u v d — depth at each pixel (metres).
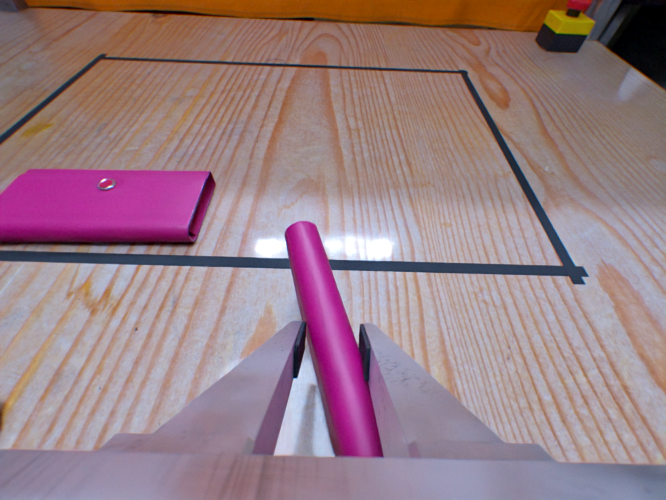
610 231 0.311
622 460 0.189
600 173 0.370
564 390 0.213
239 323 0.234
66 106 0.417
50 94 0.436
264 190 0.328
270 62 0.532
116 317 0.234
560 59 0.592
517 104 0.471
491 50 0.607
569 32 0.586
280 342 0.120
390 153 0.379
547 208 0.328
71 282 0.251
